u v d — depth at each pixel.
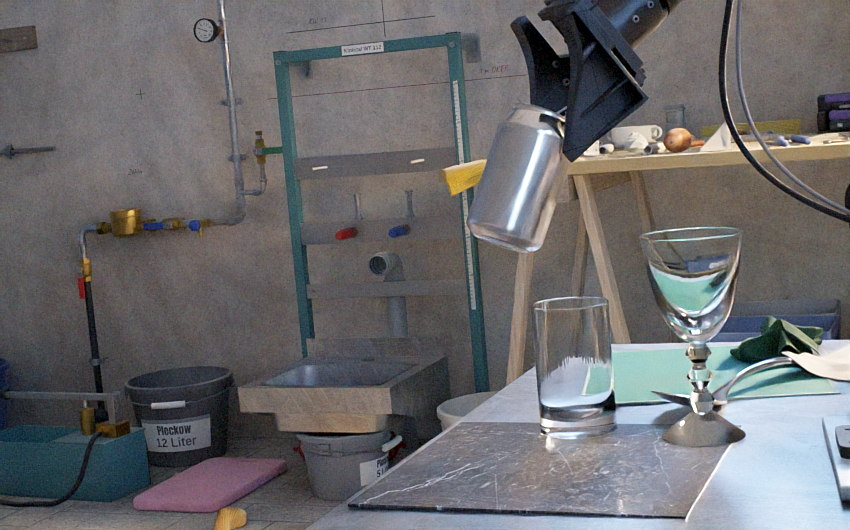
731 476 1.070
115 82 3.987
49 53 4.062
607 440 1.208
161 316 4.041
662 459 1.131
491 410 1.382
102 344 4.138
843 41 3.195
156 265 4.022
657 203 3.419
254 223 3.874
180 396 3.647
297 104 3.768
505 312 3.618
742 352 1.490
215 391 3.703
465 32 3.551
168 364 4.055
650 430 1.231
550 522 0.996
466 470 1.149
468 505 1.048
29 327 4.236
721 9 3.292
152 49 3.923
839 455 1.053
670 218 3.412
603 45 1.057
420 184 3.660
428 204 3.659
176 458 3.691
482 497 1.066
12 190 4.187
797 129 3.167
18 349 4.265
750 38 3.275
